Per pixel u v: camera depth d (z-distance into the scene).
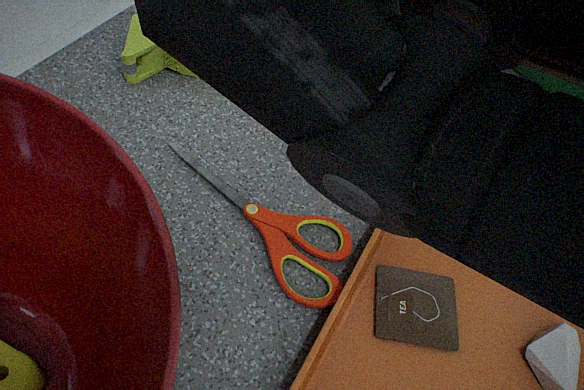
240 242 0.377
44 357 0.305
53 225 0.295
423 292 0.364
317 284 0.366
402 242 0.395
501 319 0.368
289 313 0.349
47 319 0.315
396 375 0.332
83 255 0.292
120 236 0.257
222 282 0.356
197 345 0.327
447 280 0.376
